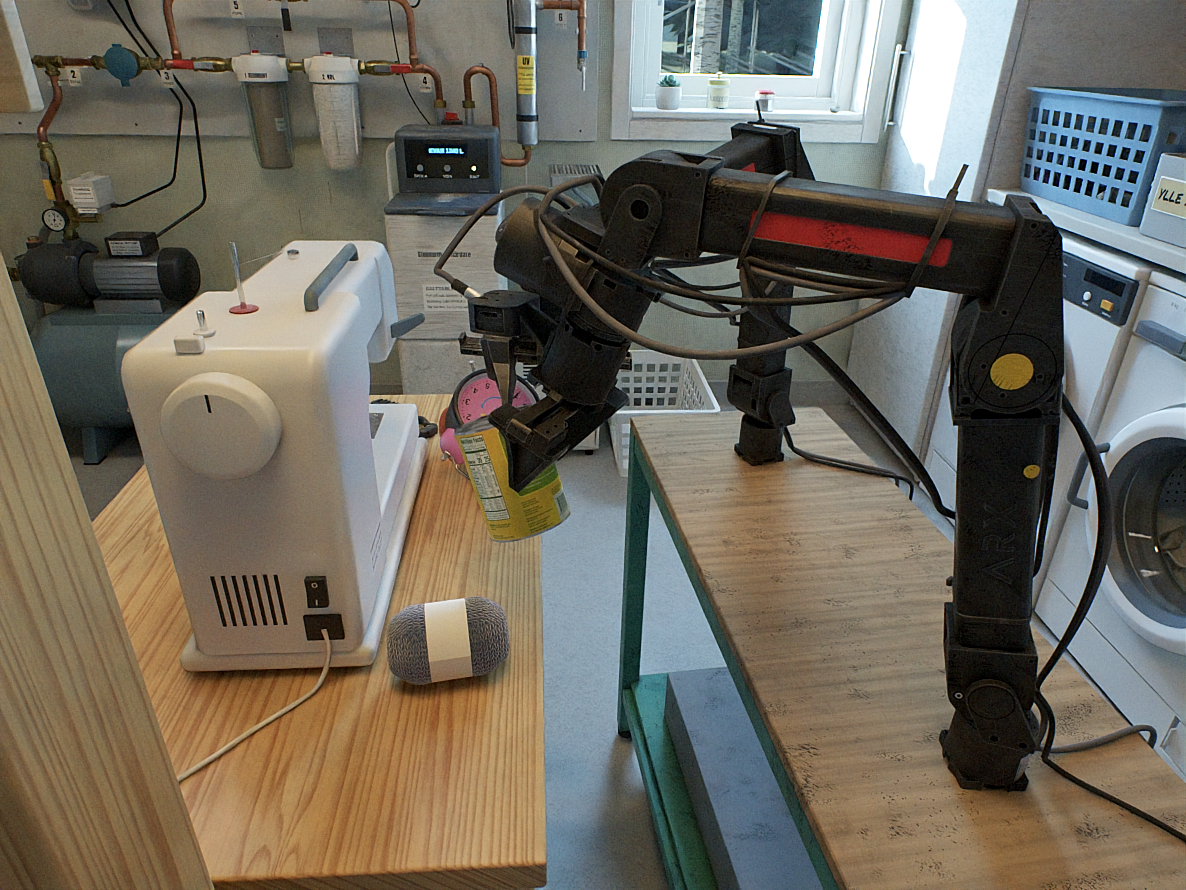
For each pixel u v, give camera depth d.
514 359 0.783
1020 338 0.469
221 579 0.615
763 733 0.729
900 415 2.487
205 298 0.642
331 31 2.290
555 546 2.136
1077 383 1.710
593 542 2.157
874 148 2.572
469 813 0.557
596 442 2.562
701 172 0.497
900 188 2.462
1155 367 1.518
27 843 0.313
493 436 0.652
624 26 2.343
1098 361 1.645
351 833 0.542
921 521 1.002
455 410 0.947
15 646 0.299
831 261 0.500
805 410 1.294
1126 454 1.542
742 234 0.510
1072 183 1.792
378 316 0.805
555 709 1.621
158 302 2.333
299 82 2.349
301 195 2.514
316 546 0.607
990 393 0.489
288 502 0.587
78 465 2.471
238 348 0.546
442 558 0.826
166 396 0.541
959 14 2.105
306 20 2.275
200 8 2.242
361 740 0.613
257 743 0.608
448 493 0.942
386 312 0.848
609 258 0.535
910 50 2.383
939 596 0.867
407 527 0.843
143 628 0.721
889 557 0.931
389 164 2.411
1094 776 0.657
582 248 0.518
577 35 2.343
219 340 0.557
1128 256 1.613
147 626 0.723
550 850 1.341
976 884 0.571
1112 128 1.650
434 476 0.977
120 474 2.428
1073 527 1.760
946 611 0.629
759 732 0.740
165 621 0.730
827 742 0.684
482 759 0.599
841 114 2.499
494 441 0.653
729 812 1.125
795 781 0.653
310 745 0.607
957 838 0.604
